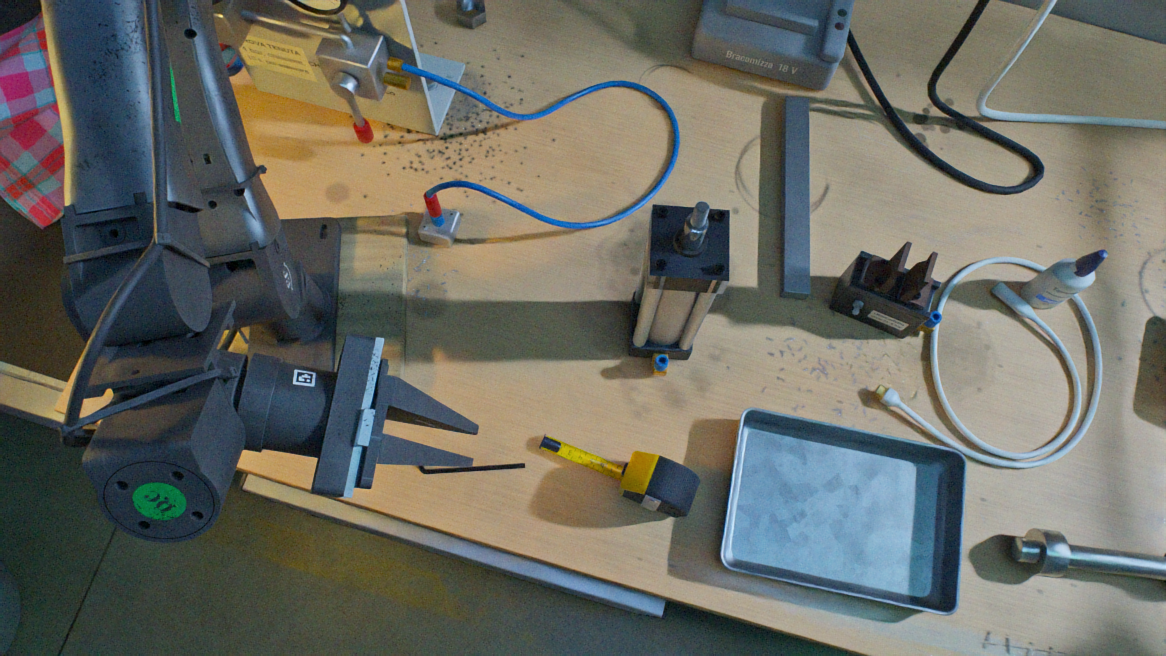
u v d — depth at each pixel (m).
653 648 1.459
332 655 1.441
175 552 1.494
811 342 0.734
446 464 0.535
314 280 0.709
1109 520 0.684
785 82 0.831
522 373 0.717
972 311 0.748
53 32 0.402
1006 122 0.822
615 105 0.816
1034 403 0.719
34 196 0.897
